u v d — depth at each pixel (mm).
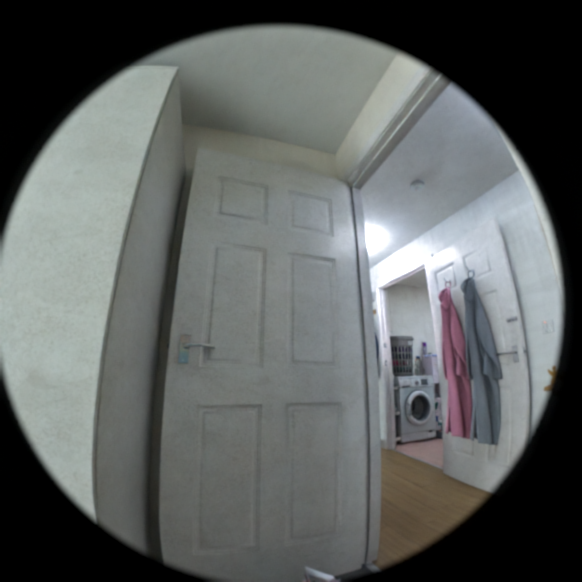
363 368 1169
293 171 1290
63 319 478
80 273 509
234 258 1079
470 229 1959
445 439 1960
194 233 1051
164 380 1016
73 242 520
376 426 1115
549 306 1311
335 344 1126
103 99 629
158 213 829
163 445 829
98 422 466
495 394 1497
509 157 1393
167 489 795
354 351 1133
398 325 3827
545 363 1301
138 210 627
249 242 1115
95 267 521
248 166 1216
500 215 1686
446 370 1855
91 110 610
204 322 980
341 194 1346
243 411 944
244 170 1204
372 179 1793
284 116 1321
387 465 2242
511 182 1565
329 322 1135
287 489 912
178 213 1212
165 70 714
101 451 472
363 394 1094
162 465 811
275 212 1193
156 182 755
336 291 1184
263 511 862
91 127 597
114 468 539
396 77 949
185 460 837
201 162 1147
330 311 1151
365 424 1104
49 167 541
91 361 475
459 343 1812
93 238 534
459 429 1659
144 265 735
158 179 773
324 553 874
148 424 882
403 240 2655
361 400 1084
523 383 1323
